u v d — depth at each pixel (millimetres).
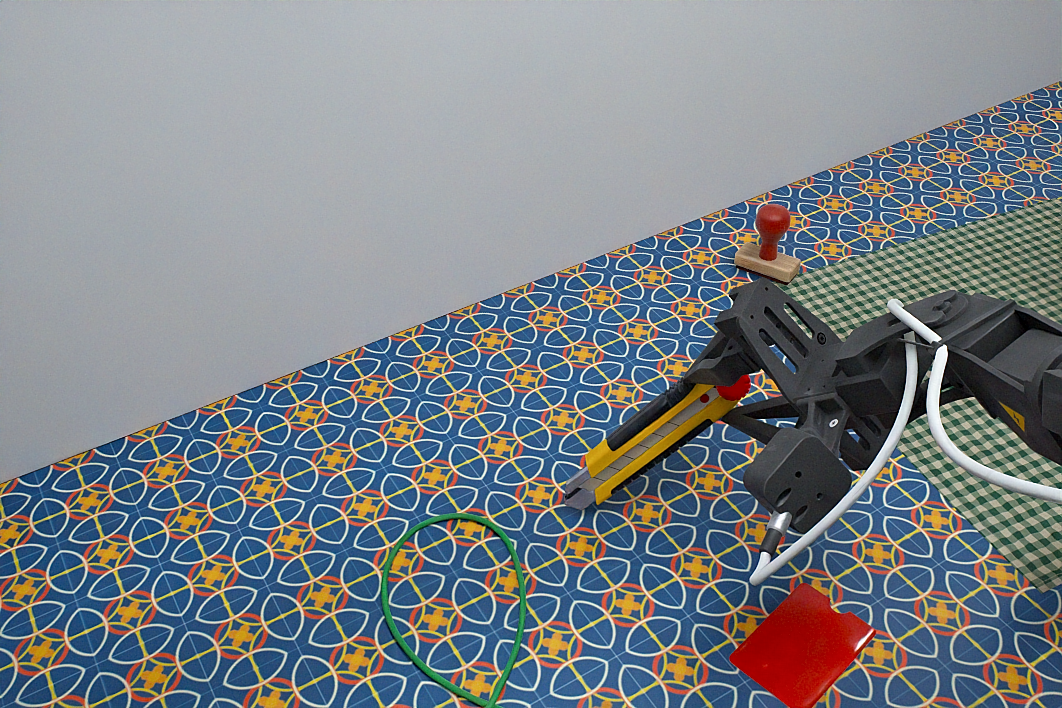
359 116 808
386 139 833
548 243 996
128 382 834
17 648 710
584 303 988
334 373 918
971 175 1148
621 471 769
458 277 959
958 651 696
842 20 1036
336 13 750
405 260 914
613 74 919
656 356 928
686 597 732
